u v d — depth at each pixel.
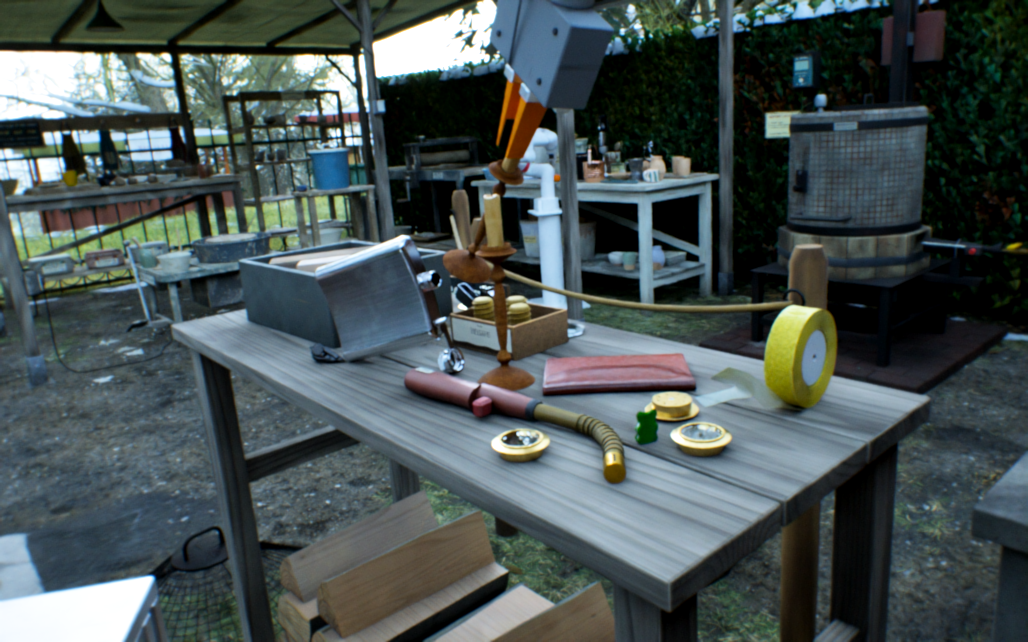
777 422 0.615
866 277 3.157
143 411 3.293
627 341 0.863
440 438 0.627
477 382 0.754
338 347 0.913
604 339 0.877
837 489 0.677
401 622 1.033
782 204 4.531
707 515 0.480
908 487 2.228
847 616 0.697
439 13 6.226
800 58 3.661
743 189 4.701
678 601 0.423
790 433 0.593
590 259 4.983
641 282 4.294
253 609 1.177
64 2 4.811
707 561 0.438
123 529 2.281
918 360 3.157
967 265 3.757
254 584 1.172
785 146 4.362
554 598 1.803
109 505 2.441
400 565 1.072
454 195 2.784
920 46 3.483
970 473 2.286
